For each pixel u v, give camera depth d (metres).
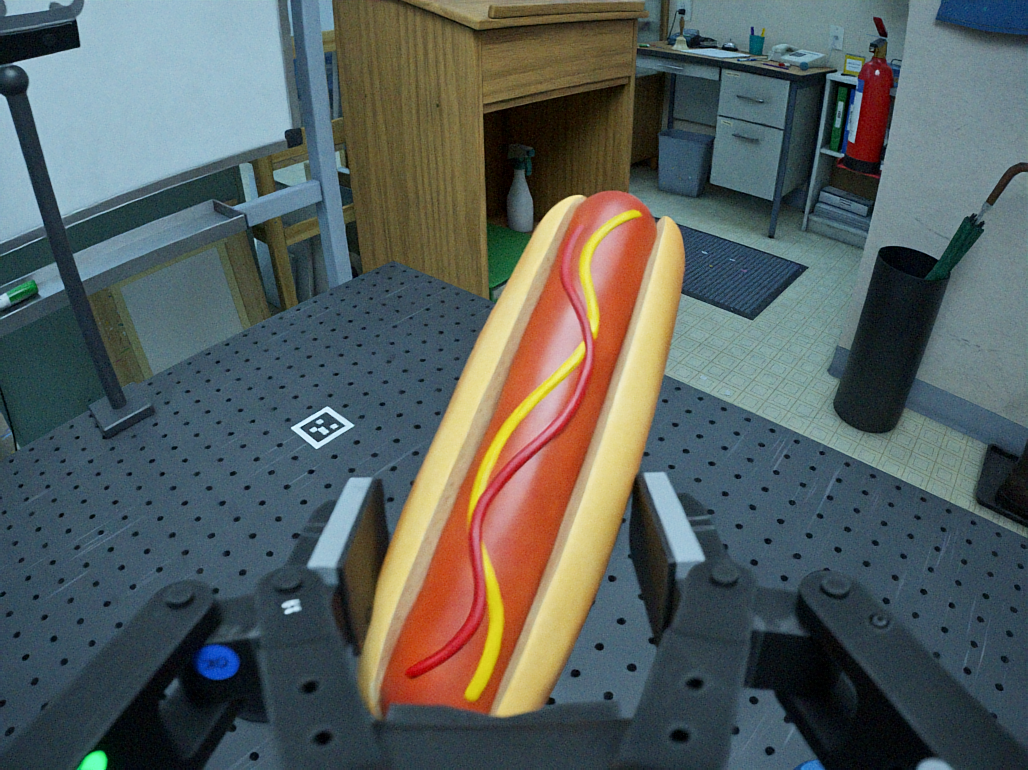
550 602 0.122
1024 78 1.117
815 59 2.472
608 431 0.136
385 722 0.075
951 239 1.296
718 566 0.101
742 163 2.629
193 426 0.569
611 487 0.133
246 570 0.432
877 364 1.500
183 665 0.084
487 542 0.128
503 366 0.150
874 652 0.079
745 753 0.317
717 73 2.521
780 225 2.839
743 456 0.531
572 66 1.135
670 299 0.154
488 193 1.669
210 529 0.464
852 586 0.094
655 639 0.116
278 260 1.671
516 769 0.067
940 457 1.509
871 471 0.508
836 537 0.450
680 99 3.186
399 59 1.069
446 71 1.007
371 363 0.654
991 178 1.272
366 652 0.122
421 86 1.063
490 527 0.129
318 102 0.925
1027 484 1.259
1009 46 1.109
